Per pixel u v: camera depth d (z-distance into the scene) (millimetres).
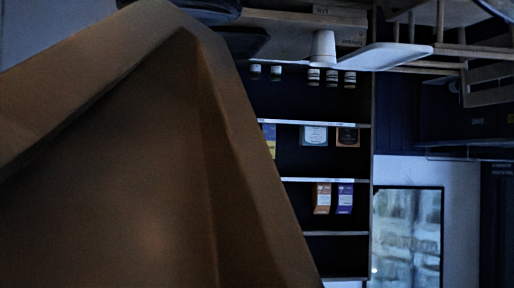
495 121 3693
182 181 58
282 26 1780
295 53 2183
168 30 68
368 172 4023
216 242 56
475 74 2399
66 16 3827
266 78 4170
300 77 4242
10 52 3727
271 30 1834
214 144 62
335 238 4294
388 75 4454
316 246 4251
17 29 3741
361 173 4109
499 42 2248
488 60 3769
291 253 51
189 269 52
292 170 4211
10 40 3728
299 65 3934
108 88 55
